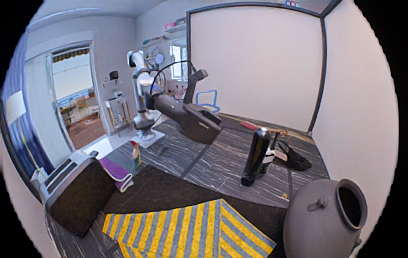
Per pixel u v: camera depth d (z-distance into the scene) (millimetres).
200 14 731
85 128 2692
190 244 220
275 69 688
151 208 317
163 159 537
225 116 990
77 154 269
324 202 115
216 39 794
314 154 495
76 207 176
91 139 2151
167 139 690
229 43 764
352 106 223
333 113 398
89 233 181
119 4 1041
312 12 285
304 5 529
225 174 454
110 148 1890
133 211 298
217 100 1038
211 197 361
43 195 94
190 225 271
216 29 750
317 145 553
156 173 454
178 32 1621
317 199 142
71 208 158
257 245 199
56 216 97
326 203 113
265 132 295
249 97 884
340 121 325
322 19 265
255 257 169
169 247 209
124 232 223
